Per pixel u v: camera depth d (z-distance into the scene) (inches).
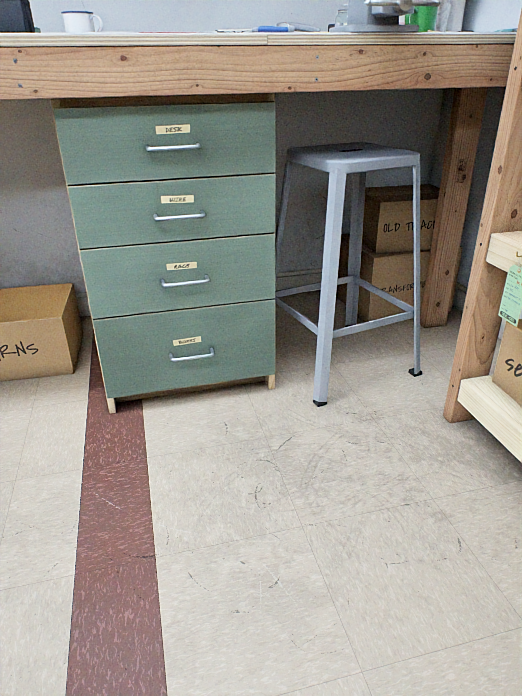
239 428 54.17
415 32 44.05
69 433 53.80
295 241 82.35
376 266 70.97
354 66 44.08
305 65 43.10
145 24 64.02
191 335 53.92
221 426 54.51
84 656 33.42
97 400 59.05
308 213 80.70
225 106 44.50
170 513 44.00
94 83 39.99
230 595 37.13
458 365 51.51
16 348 61.22
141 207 46.69
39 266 74.40
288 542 41.18
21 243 72.35
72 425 54.99
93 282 48.79
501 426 46.60
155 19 64.04
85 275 48.29
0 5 38.68
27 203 70.16
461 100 59.80
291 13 67.36
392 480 47.14
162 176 45.89
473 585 37.59
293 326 75.07
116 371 53.72
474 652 33.33
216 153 46.11
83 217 45.86
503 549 40.32
